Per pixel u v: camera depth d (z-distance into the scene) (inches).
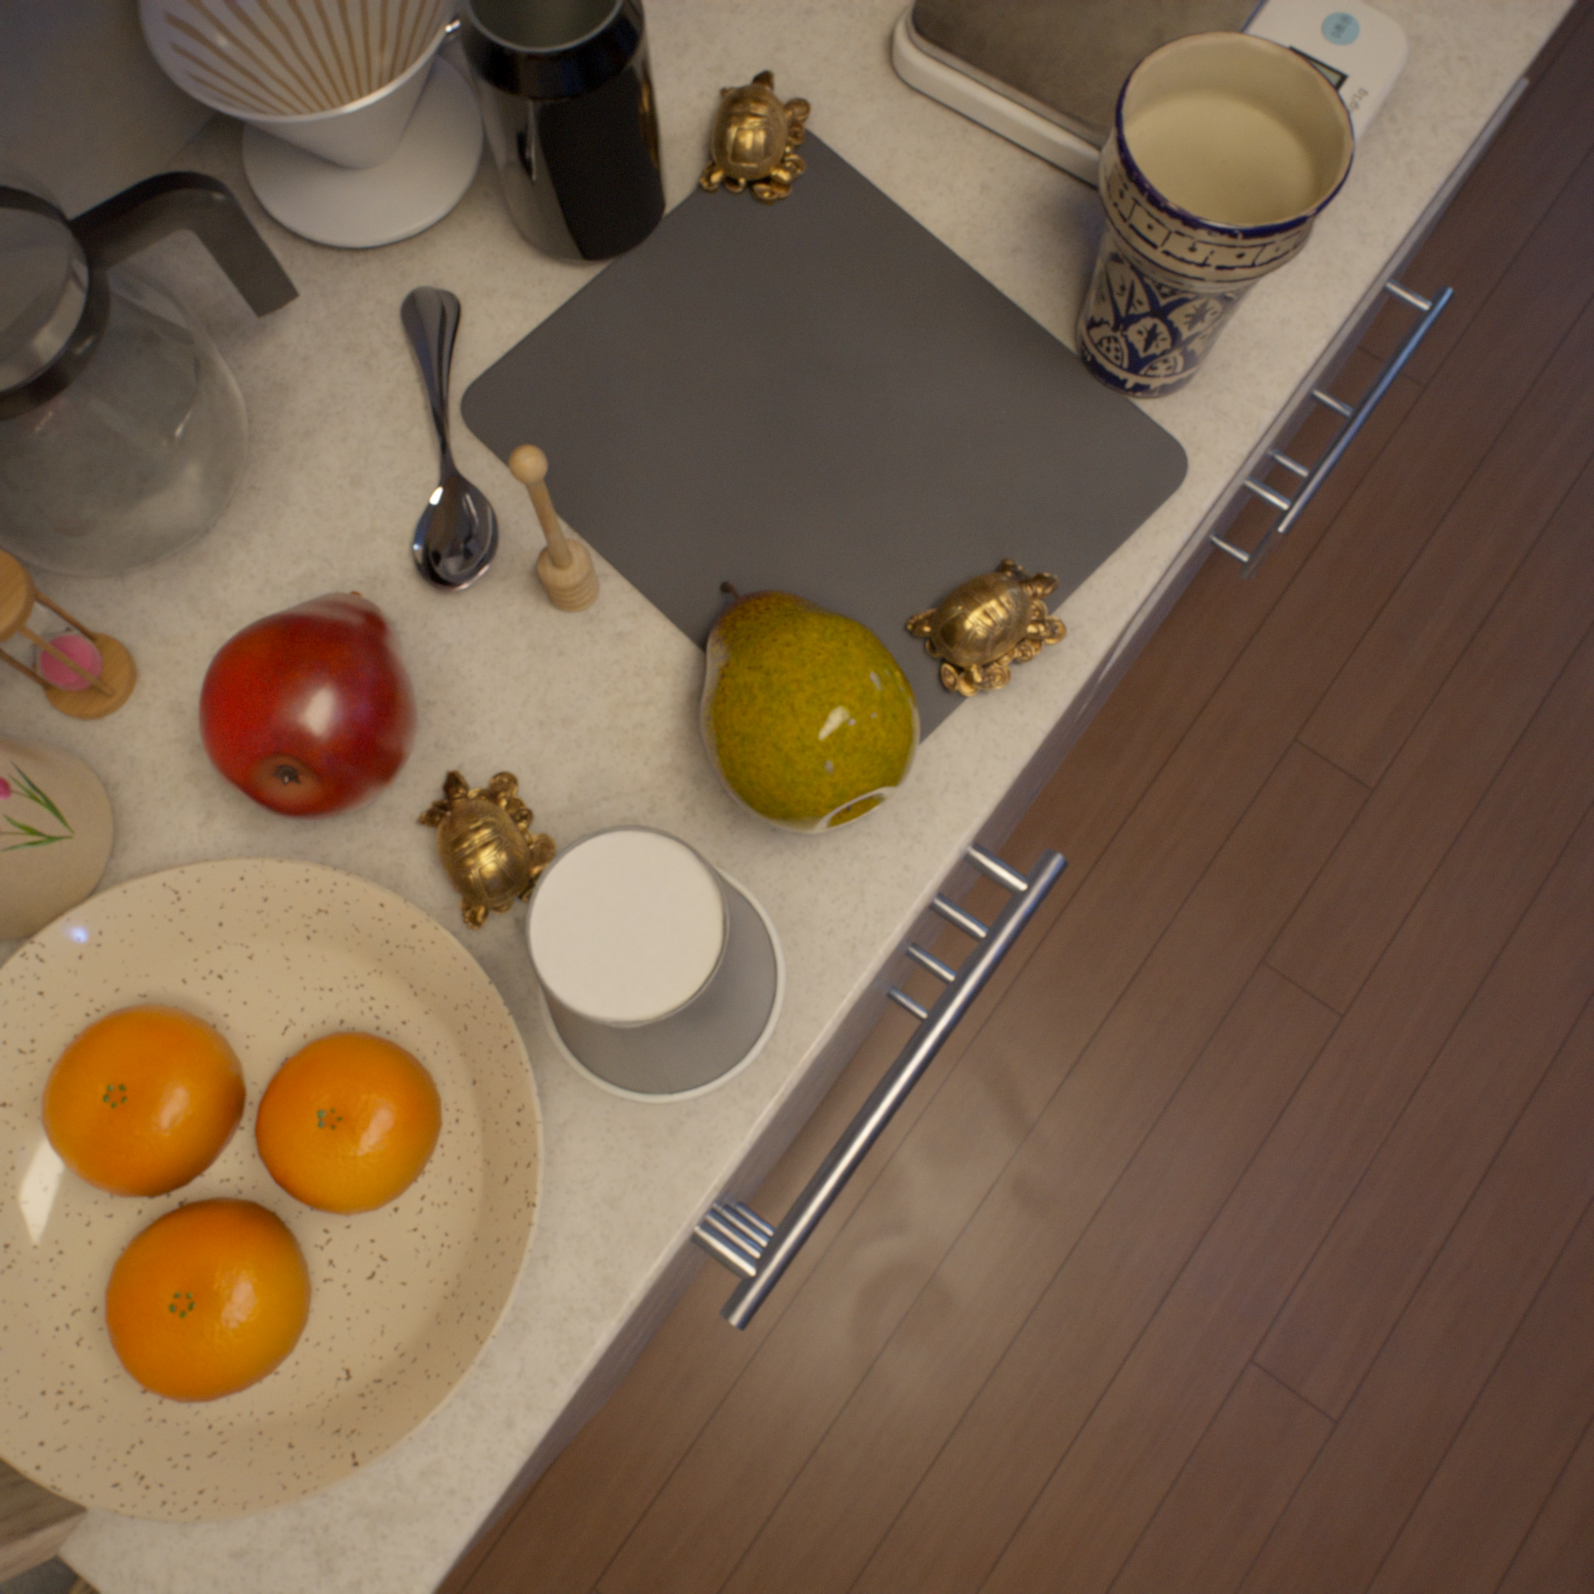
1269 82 20.16
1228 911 57.05
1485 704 59.12
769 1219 54.24
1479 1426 52.44
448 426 23.21
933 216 24.47
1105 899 57.18
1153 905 57.12
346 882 20.01
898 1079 23.58
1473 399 62.49
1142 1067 55.58
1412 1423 52.47
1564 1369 52.91
